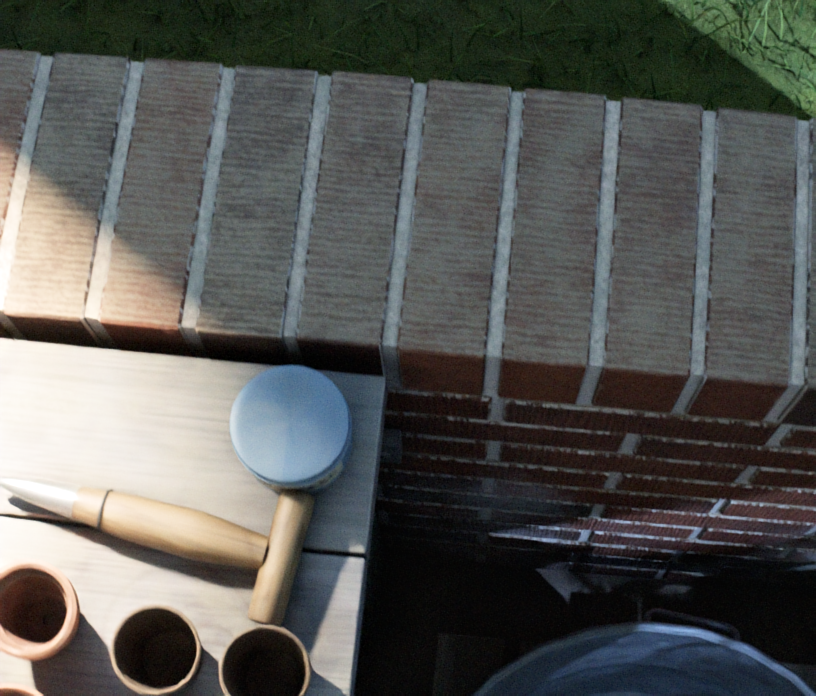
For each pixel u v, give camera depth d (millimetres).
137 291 1068
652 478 1348
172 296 1067
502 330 1059
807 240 1075
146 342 1101
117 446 1052
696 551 1662
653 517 1506
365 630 1763
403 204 1087
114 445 1053
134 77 1120
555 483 1400
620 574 1857
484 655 1687
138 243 1079
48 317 1066
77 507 1013
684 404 1122
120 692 1003
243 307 1064
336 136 1099
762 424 1144
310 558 1028
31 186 1093
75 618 959
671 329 1054
